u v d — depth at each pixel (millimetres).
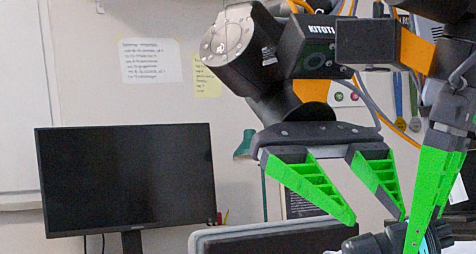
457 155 690
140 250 2789
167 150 2757
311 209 2721
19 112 2731
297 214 2694
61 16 2767
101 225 2661
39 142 2553
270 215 3190
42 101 2765
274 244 1851
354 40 643
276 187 3197
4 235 2711
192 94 3006
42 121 2768
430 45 651
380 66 662
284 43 737
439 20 625
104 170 2656
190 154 2798
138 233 2784
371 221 3428
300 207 2699
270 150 724
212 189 2845
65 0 2771
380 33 638
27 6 2729
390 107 3446
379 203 3443
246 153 2726
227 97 3075
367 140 787
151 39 2920
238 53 748
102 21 2834
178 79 2976
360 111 3372
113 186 2673
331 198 697
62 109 2789
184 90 2990
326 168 3305
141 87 2911
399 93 3437
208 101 3038
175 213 2783
